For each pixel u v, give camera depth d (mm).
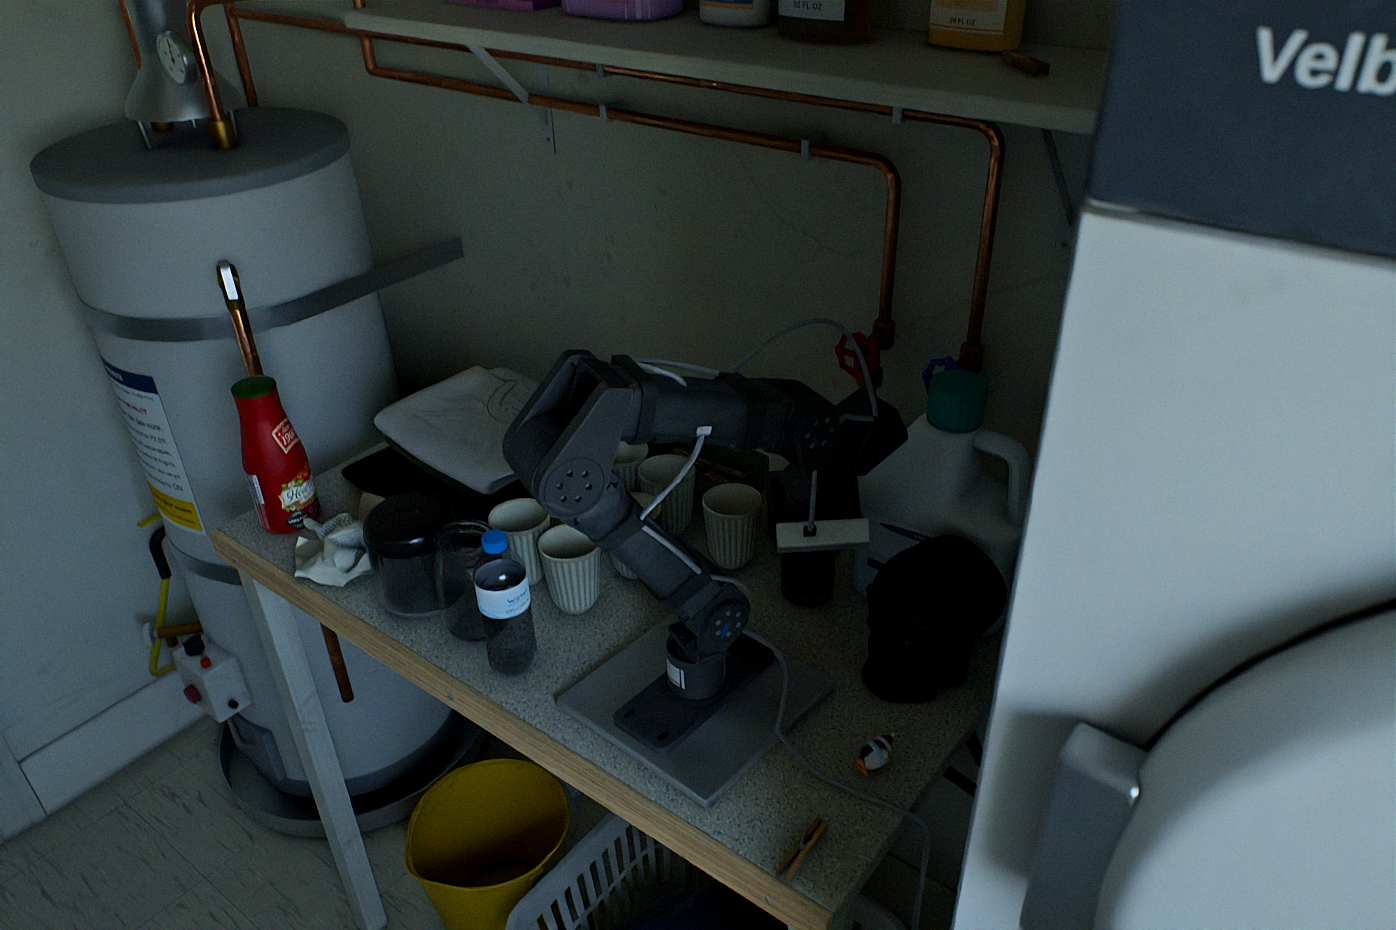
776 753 1049
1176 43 307
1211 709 382
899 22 1149
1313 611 363
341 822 1712
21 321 1800
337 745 2005
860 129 1237
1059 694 450
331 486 1487
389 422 1487
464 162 1703
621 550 930
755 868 936
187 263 1472
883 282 1268
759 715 1079
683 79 1316
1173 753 396
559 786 1835
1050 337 1205
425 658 1180
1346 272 310
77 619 2052
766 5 1164
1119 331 361
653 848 1863
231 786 2163
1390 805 334
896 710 1096
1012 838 508
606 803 1039
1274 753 356
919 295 1288
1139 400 368
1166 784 398
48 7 1685
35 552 1945
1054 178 1046
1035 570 428
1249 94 302
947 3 1022
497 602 1085
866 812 985
